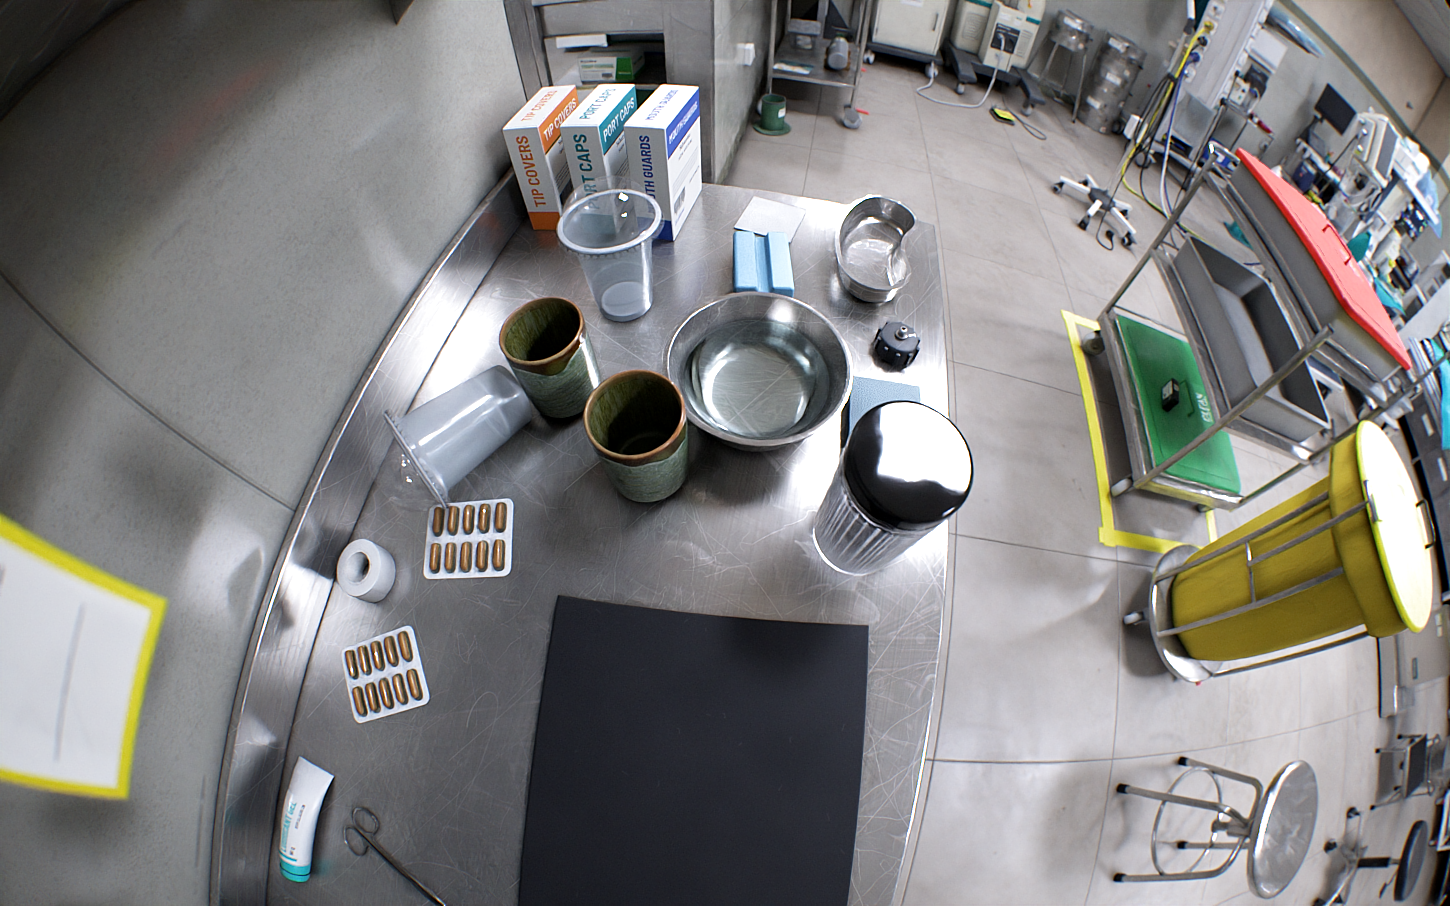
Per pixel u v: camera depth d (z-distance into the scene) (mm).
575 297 520
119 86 88
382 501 411
